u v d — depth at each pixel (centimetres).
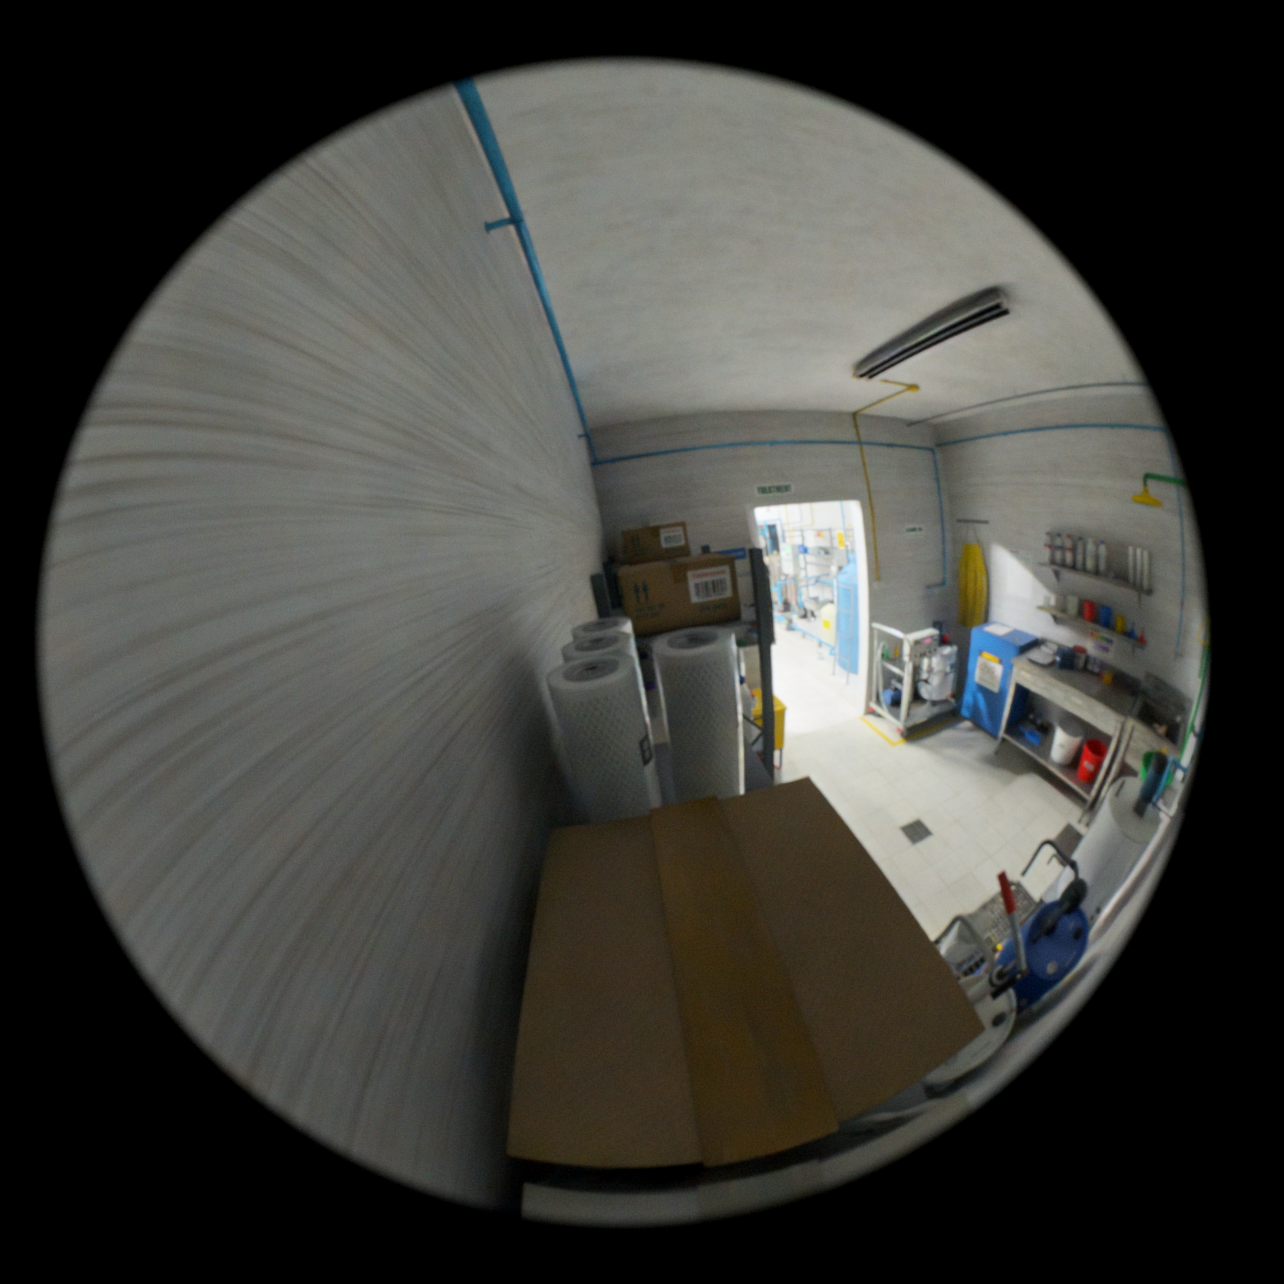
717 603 118.4
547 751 36.7
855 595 332.3
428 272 16.2
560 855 20.7
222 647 5.8
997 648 189.3
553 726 41.0
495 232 33.8
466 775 19.5
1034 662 144.5
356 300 9.5
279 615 8.4
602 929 14.8
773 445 242.3
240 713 6.2
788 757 281.2
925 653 228.9
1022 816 117.3
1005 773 158.4
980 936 35.0
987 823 133.1
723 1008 9.3
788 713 349.1
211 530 5.3
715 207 42.1
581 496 132.3
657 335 119.5
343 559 12.0
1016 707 177.4
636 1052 7.9
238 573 6.6
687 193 37.3
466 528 25.5
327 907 6.9
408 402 16.9
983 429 166.4
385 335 13.1
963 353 86.7
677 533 184.0
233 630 6.3
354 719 11.5
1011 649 172.8
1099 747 77.7
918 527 255.2
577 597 78.8
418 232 12.4
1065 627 129.2
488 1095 6.8
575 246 57.9
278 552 8.3
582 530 114.5
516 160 20.8
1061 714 133.8
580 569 92.4
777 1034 7.3
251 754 6.3
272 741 7.3
